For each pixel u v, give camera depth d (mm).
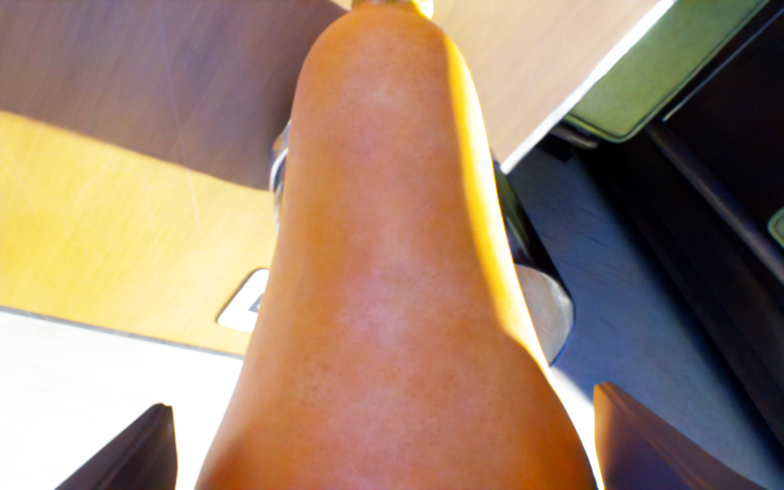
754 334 792
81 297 261
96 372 330
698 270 874
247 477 88
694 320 940
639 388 687
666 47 545
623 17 219
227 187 236
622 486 93
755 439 783
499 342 92
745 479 74
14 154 209
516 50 220
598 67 232
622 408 94
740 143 882
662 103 600
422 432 83
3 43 184
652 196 965
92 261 249
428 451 83
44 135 207
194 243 253
